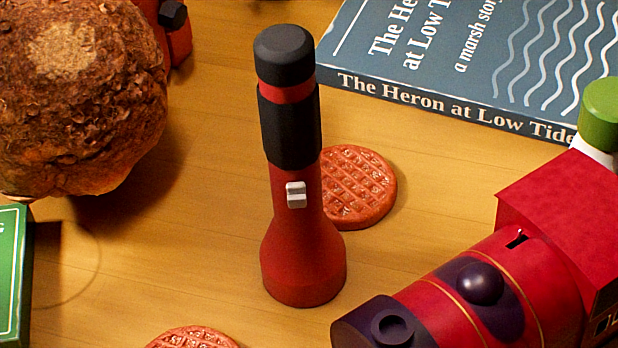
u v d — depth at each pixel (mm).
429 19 648
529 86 605
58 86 497
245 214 574
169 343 510
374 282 540
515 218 452
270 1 695
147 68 525
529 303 425
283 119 438
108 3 520
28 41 498
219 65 655
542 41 631
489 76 612
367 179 577
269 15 686
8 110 497
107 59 509
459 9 654
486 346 417
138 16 532
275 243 510
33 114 496
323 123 617
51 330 528
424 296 426
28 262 544
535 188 453
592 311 436
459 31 640
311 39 422
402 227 563
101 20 514
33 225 568
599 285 420
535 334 427
